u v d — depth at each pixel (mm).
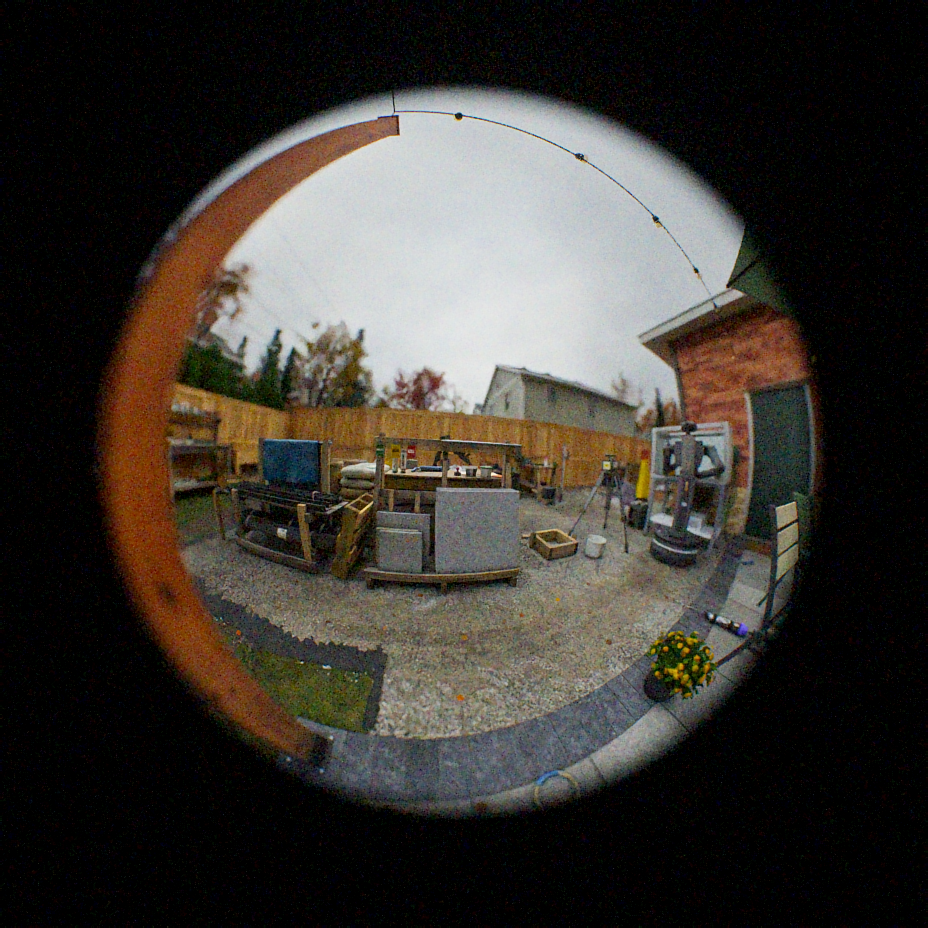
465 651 560
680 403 1659
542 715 217
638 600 645
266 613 441
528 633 645
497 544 1125
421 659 499
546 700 273
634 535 1549
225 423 1840
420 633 652
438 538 1081
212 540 663
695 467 846
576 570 1156
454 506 1140
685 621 319
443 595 972
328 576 931
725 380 859
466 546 1095
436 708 277
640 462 5713
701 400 1305
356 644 503
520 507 3083
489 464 4409
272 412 3149
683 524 836
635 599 664
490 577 1047
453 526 1112
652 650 221
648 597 630
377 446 1214
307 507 945
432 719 231
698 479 918
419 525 1158
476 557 1087
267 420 3021
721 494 650
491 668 463
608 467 1608
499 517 1167
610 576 977
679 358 1551
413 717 230
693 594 443
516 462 4592
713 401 1105
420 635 639
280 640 348
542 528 2119
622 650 378
